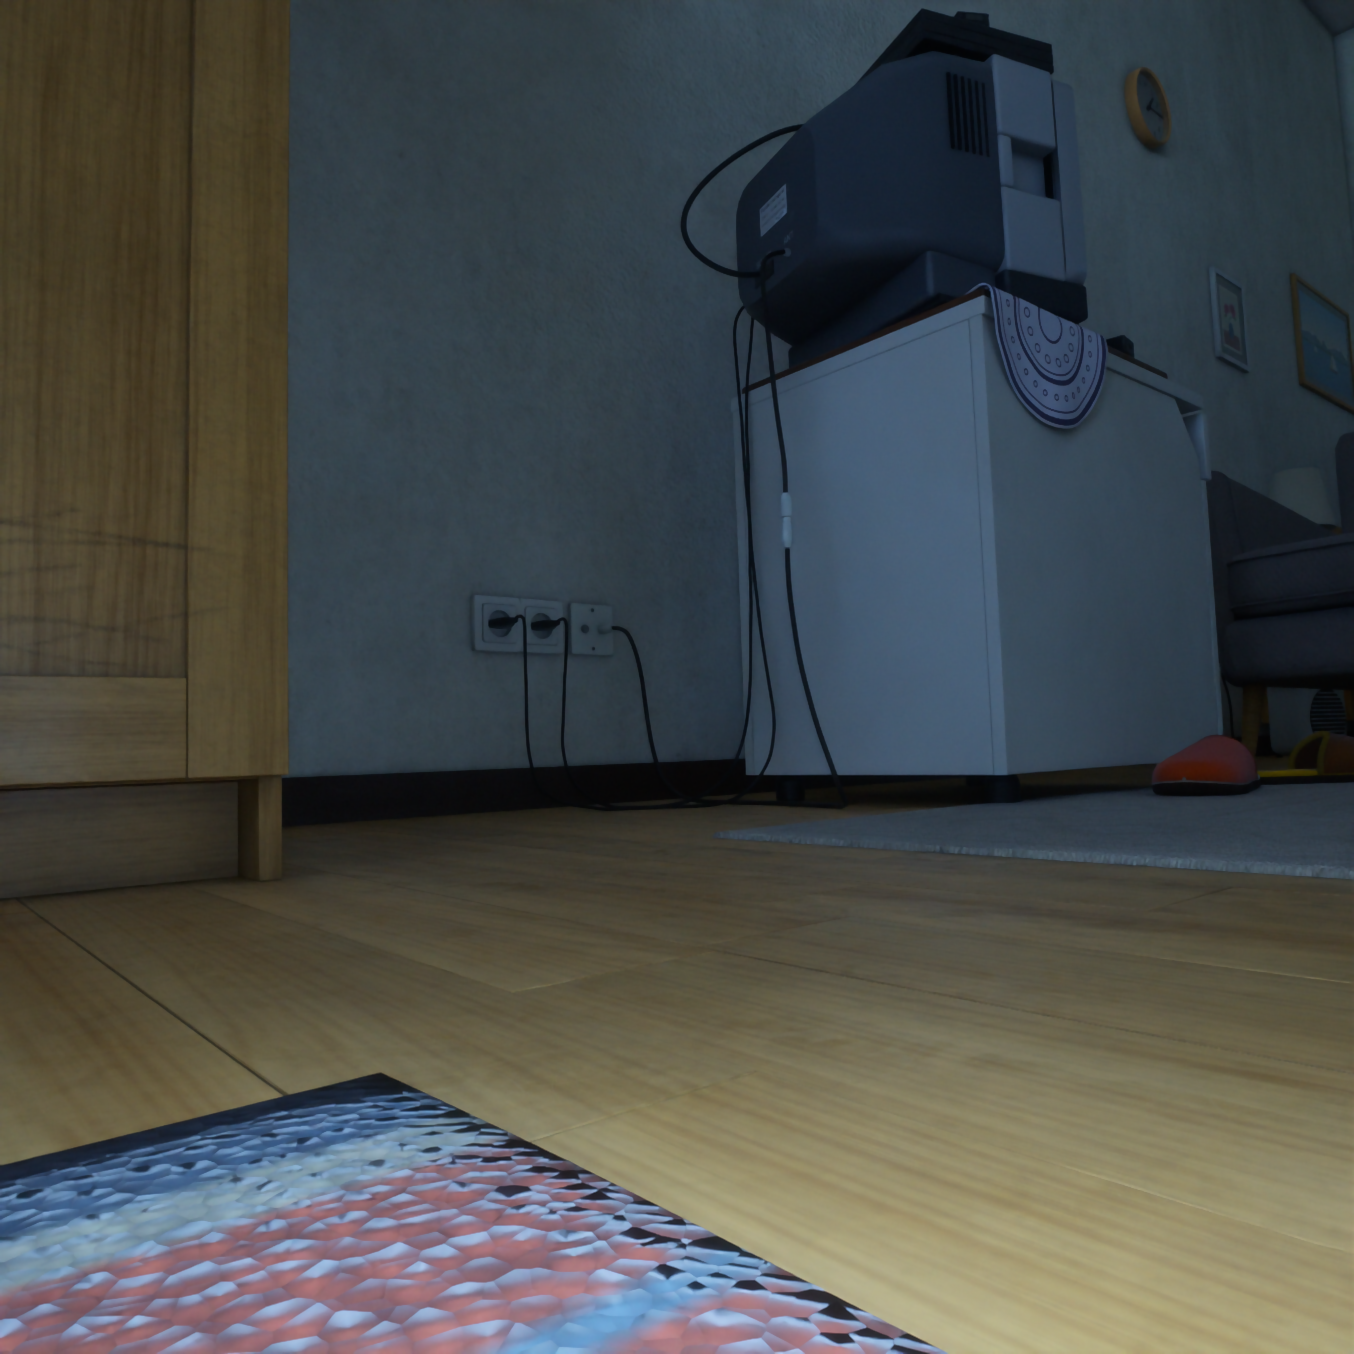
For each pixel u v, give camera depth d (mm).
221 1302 137
